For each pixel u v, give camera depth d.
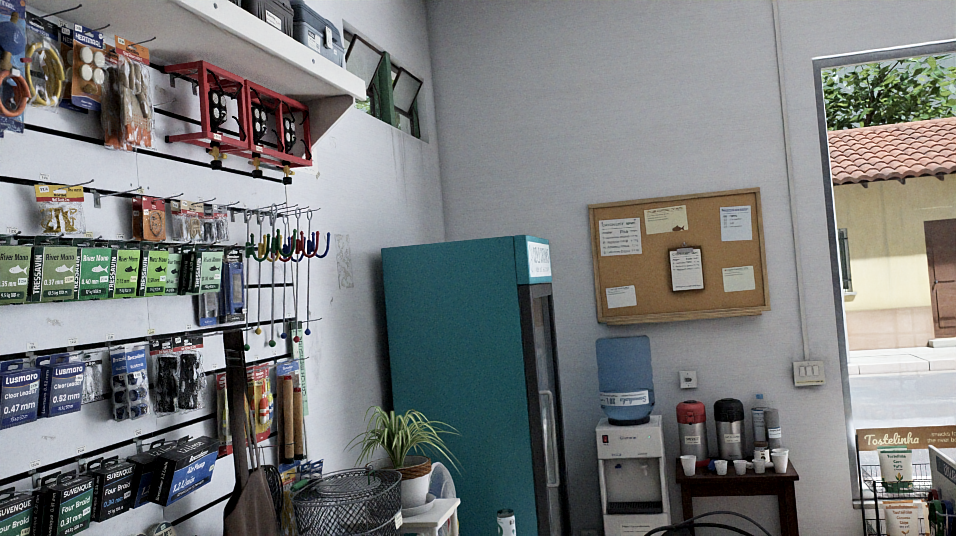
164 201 2.009
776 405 4.207
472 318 3.316
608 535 4.027
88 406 1.735
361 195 3.415
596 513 4.414
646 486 4.089
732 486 3.862
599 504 4.410
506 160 4.523
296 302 2.479
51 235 1.674
